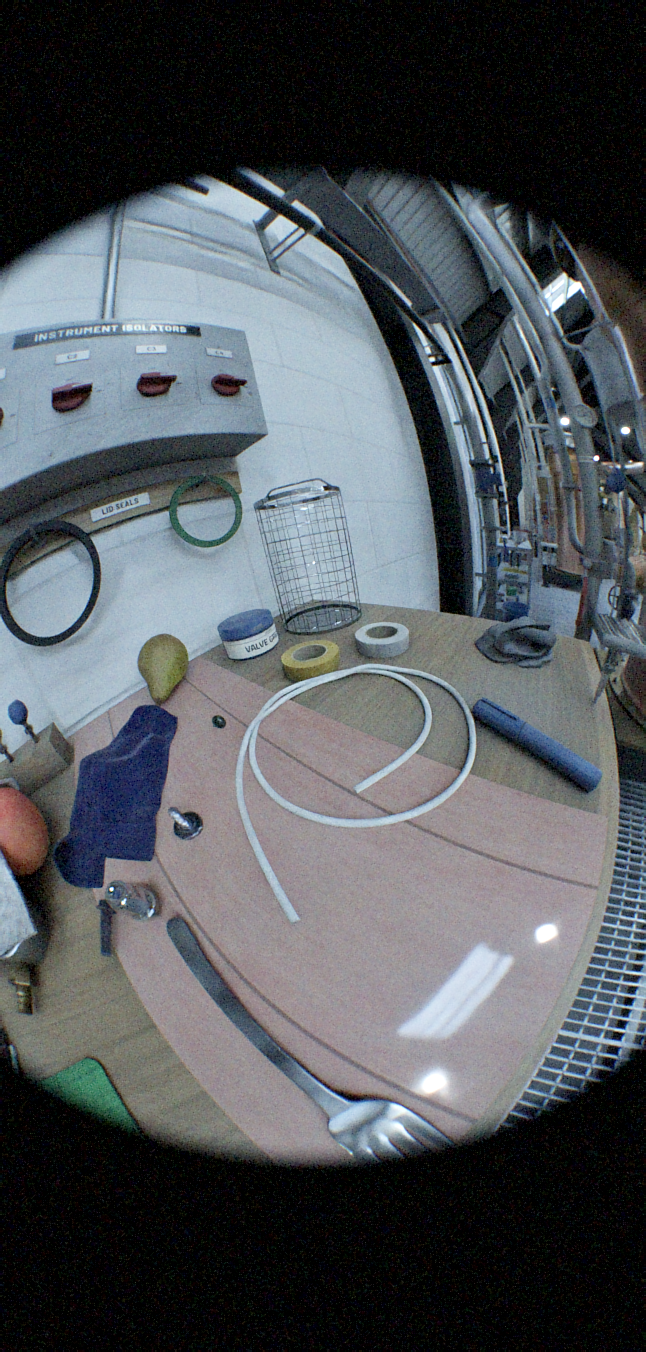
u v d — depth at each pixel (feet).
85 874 0.313
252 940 0.252
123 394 0.432
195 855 0.416
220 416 0.802
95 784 0.533
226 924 0.279
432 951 0.188
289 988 0.165
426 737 0.604
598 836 0.206
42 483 0.436
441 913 0.246
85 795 0.509
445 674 0.825
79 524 0.757
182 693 1.049
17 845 0.219
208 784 0.599
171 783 0.610
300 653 1.078
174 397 0.601
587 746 0.393
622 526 10.758
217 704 0.926
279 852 0.419
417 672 0.843
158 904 0.280
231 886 0.354
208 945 0.233
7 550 0.492
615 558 2.489
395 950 0.209
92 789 0.523
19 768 0.499
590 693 0.524
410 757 0.569
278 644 1.308
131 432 0.567
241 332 0.545
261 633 1.185
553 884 0.192
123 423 0.519
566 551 8.274
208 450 1.012
